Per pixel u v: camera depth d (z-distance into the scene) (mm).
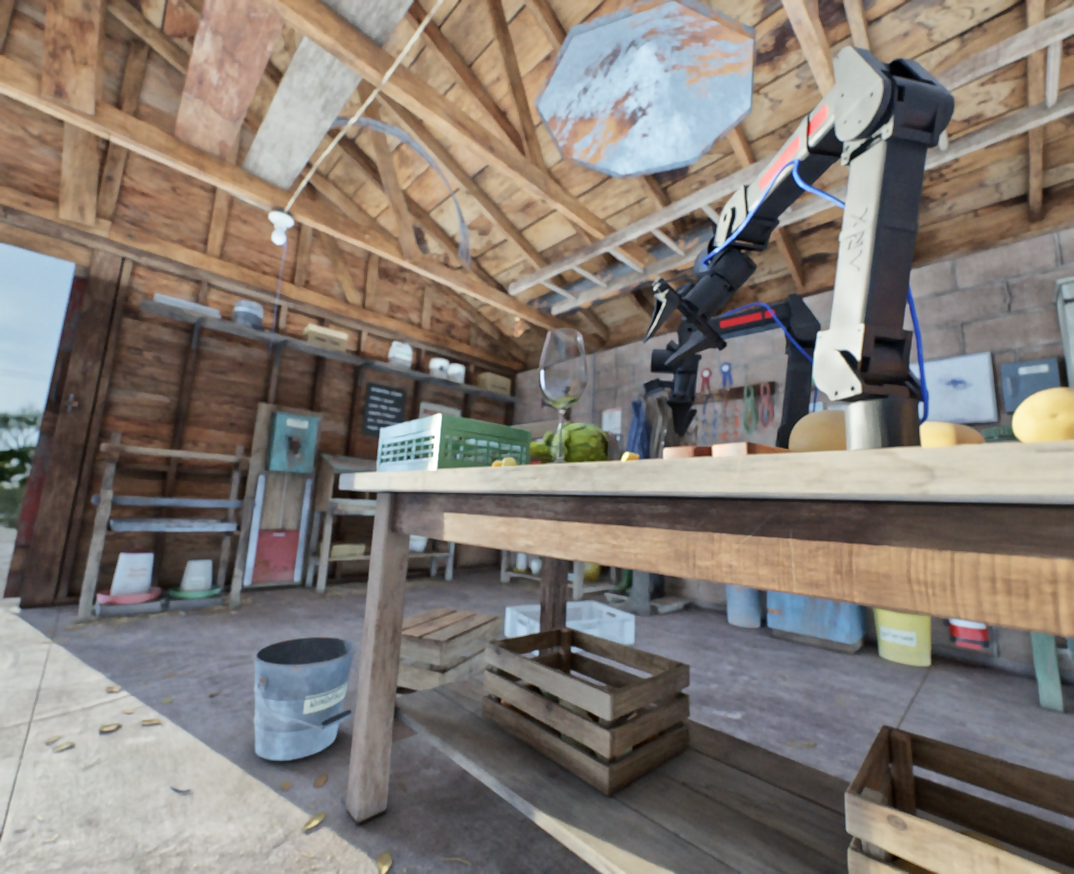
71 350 2938
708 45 1788
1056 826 606
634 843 686
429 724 1023
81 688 1622
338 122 2648
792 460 424
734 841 700
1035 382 2333
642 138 2254
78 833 946
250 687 1697
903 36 2137
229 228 3559
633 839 694
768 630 2928
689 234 2981
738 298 3716
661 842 691
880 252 460
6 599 2798
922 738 707
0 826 955
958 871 480
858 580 436
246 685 1713
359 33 1684
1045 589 351
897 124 445
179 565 3188
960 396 2573
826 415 640
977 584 378
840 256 499
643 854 665
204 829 974
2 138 2755
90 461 2852
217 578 3201
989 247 2585
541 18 2384
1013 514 369
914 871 568
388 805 1079
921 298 2766
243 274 3505
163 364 3213
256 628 2443
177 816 1009
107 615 2519
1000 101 2238
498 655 1052
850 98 480
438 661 1498
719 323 1105
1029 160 2305
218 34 1728
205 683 1714
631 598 3259
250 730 1390
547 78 1825
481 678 1307
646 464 536
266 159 2365
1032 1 1844
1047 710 1838
